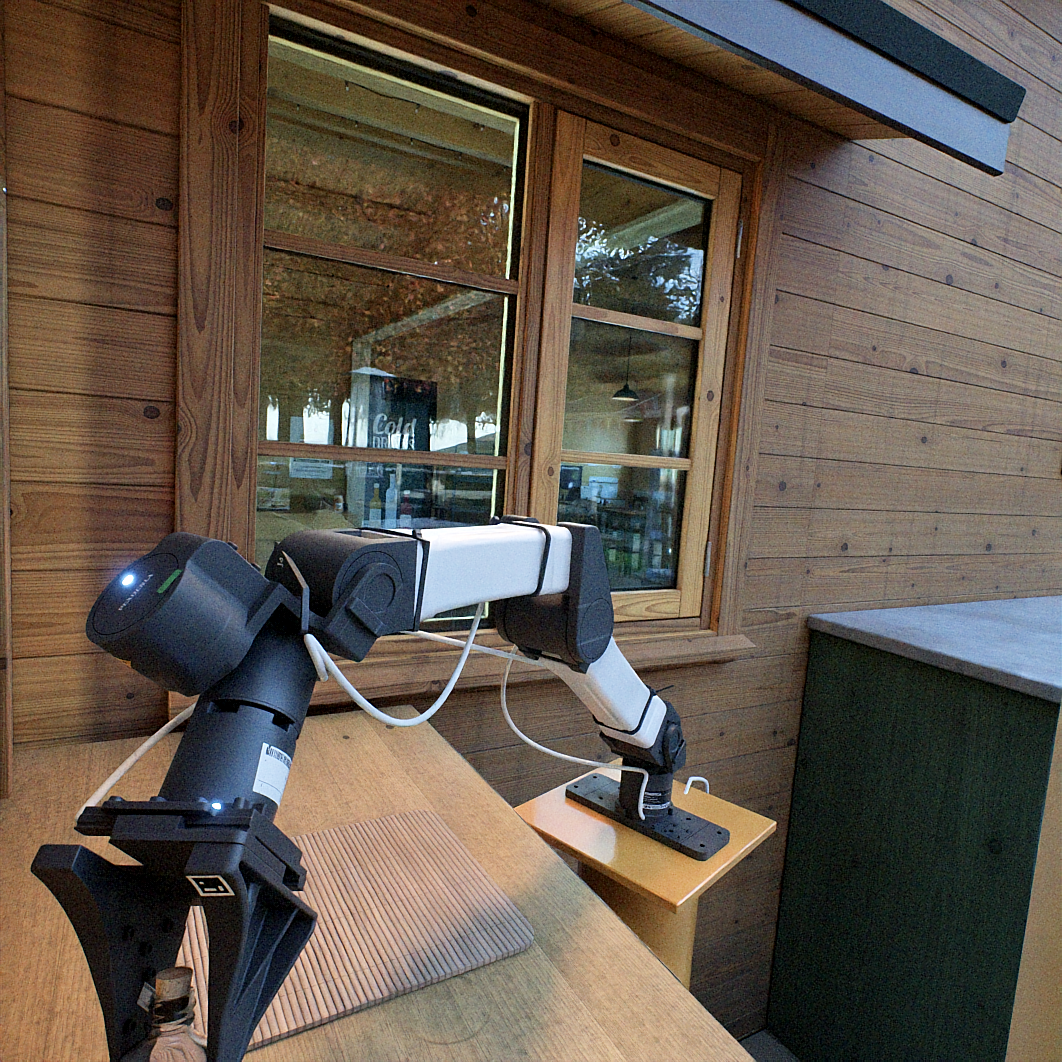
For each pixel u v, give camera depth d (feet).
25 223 2.687
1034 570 6.780
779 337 4.716
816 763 5.191
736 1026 5.438
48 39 2.650
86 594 2.943
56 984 1.623
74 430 2.849
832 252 4.860
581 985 1.734
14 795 2.422
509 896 2.062
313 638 1.229
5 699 2.362
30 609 2.854
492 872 2.173
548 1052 1.533
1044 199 6.049
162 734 1.345
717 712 4.896
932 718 4.434
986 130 3.841
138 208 2.858
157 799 1.032
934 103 3.601
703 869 2.452
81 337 2.820
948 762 4.344
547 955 1.830
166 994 1.006
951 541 6.024
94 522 2.924
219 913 0.976
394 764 2.859
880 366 5.272
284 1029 1.526
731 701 4.942
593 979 1.757
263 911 1.112
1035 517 6.661
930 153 5.234
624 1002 1.689
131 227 2.855
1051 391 6.510
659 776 2.670
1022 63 5.646
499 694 3.999
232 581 1.176
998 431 6.162
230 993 0.996
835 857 5.043
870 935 4.798
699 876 2.409
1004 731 4.064
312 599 1.323
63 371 2.806
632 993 1.720
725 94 4.236
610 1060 1.524
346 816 2.438
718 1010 5.307
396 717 3.353
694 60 3.917
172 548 1.152
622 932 1.939
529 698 4.103
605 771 3.168
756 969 5.475
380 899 1.983
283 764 1.192
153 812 1.003
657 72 3.982
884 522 5.534
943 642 4.582
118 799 1.041
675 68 4.037
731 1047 1.580
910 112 3.520
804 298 4.784
